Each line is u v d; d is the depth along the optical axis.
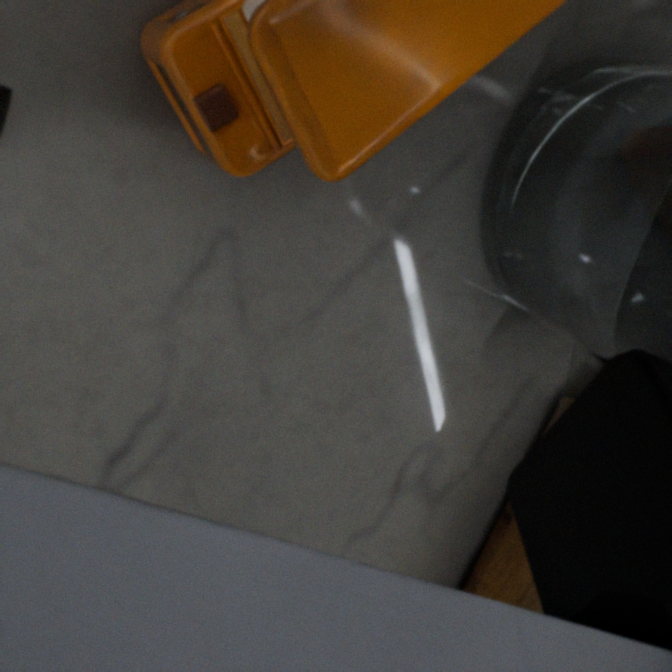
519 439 0.318
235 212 0.232
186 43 0.181
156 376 0.242
